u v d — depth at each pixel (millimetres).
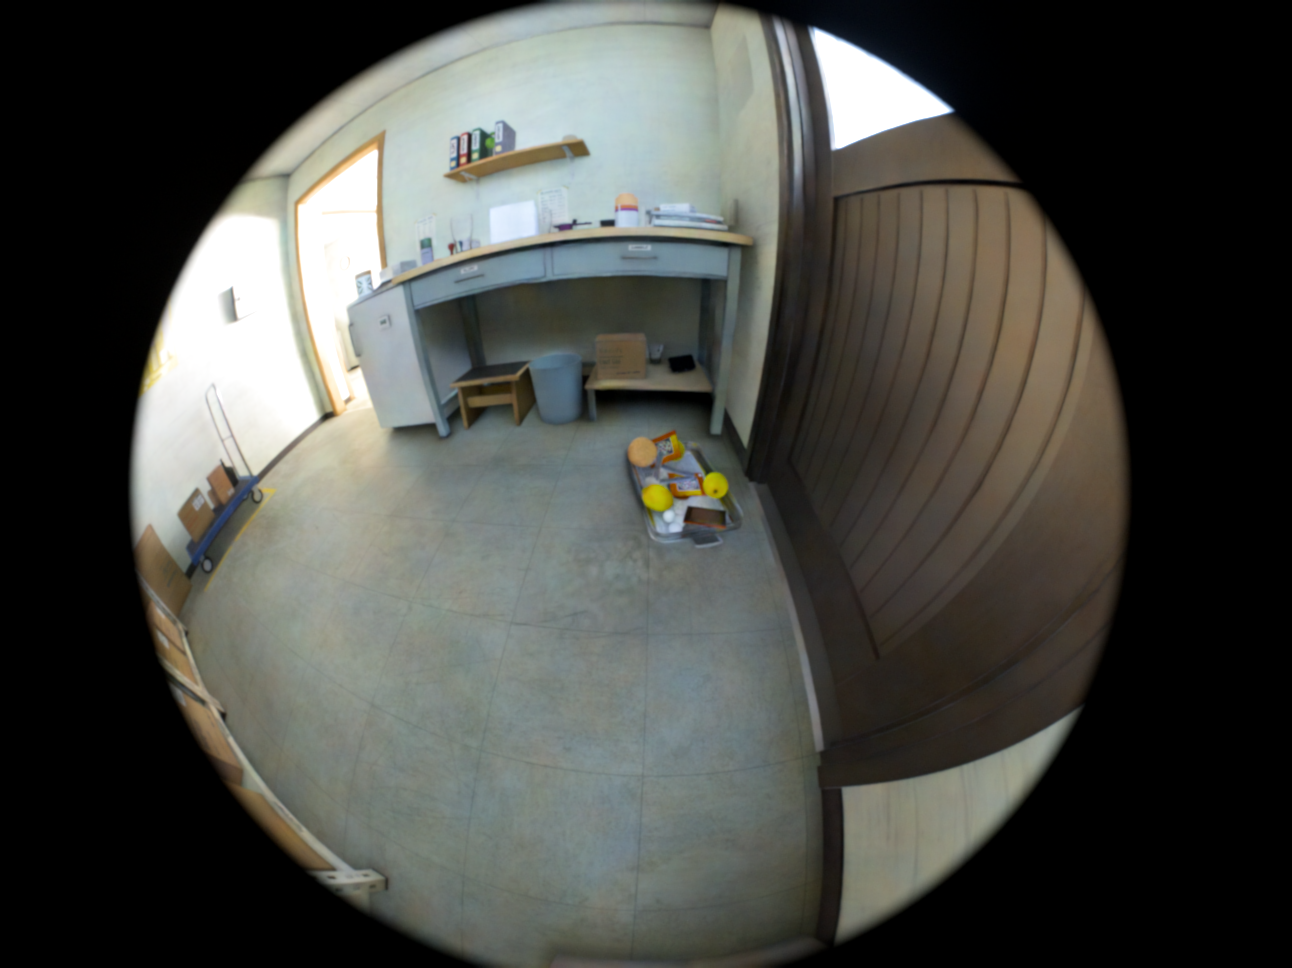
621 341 1157
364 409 1792
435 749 367
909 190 160
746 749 400
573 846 258
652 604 665
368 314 924
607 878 206
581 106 607
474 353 1562
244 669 275
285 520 820
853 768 250
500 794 324
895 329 338
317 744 260
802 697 464
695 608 653
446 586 680
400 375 1153
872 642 390
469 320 1365
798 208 441
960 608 212
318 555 702
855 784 226
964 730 105
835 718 408
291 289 959
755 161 526
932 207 140
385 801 235
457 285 839
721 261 789
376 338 1012
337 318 2976
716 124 661
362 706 388
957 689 171
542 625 619
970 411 215
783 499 843
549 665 548
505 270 821
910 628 311
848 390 513
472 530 836
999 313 121
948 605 235
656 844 266
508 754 392
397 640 542
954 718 132
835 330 525
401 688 452
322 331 1375
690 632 608
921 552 318
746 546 788
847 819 198
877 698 324
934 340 256
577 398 1296
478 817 276
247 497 937
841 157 246
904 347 327
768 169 477
